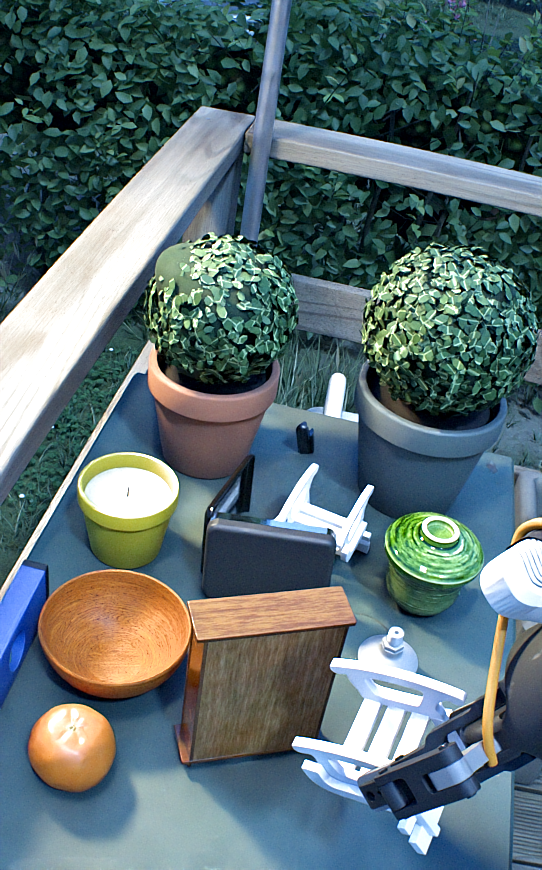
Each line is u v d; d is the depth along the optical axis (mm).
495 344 816
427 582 791
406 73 2773
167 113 2905
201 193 1159
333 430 1059
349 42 2569
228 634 602
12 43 2918
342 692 767
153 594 770
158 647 757
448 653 816
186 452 934
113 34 2872
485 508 986
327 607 633
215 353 839
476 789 404
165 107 2921
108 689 677
